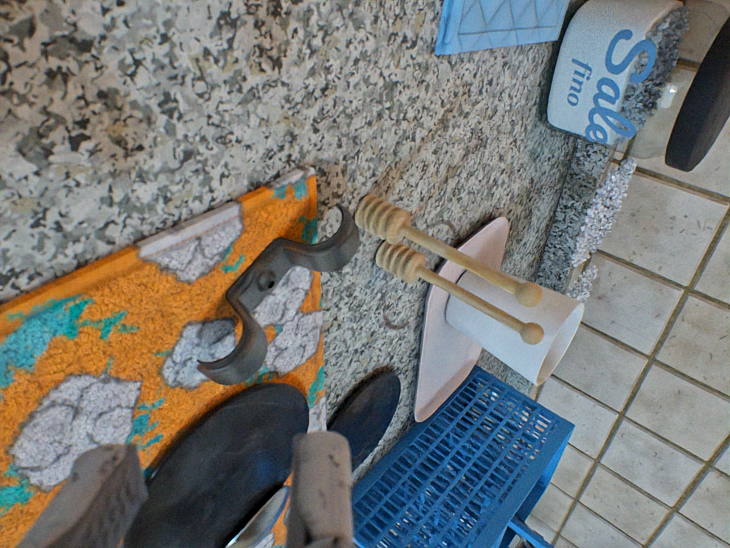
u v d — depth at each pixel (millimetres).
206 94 197
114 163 182
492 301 432
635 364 639
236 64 201
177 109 191
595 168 542
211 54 192
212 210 223
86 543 106
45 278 181
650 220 550
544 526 896
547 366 461
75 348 197
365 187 299
